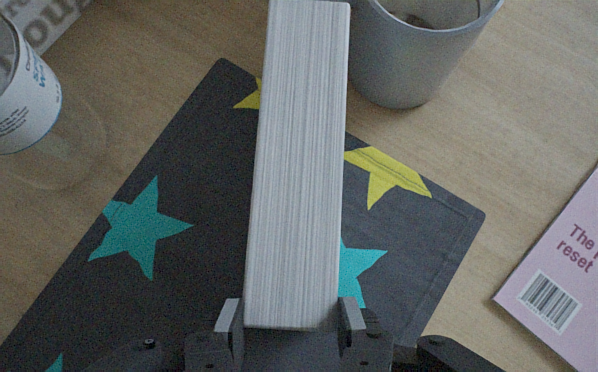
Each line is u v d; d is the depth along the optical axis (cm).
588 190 33.4
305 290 19.3
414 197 33.3
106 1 36.4
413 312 31.5
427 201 33.3
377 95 33.5
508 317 31.7
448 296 31.9
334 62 21.8
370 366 12.4
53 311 30.9
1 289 31.2
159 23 36.1
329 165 20.6
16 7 31.0
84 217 32.5
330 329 19.0
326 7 22.5
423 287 31.9
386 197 33.3
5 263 31.6
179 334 30.8
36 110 25.0
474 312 31.7
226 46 35.8
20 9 31.3
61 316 30.8
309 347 30.8
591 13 37.3
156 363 14.7
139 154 33.6
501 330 31.5
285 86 21.4
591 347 30.9
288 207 20.1
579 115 35.2
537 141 34.7
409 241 32.6
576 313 31.4
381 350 13.4
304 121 21.1
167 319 31.0
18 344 30.3
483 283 32.1
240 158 33.7
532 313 31.3
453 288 32.0
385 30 26.6
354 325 16.6
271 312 19.1
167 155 33.6
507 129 34.8
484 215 33.2
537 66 36.1
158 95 34.7
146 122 34.2
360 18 28.0
